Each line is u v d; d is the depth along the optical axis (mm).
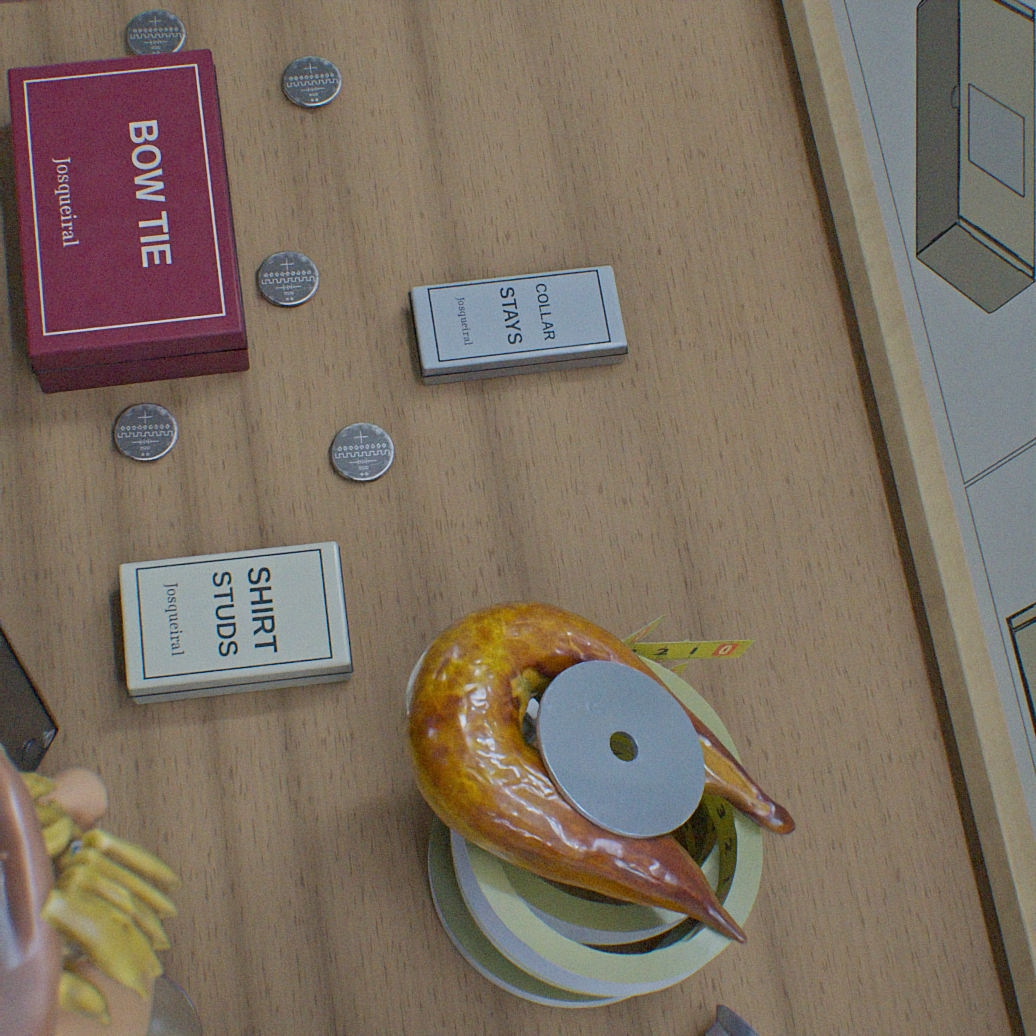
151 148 685
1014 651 640
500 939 558
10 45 731
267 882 628
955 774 651
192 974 617
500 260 710
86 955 327
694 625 665
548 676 576
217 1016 613
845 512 682
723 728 614
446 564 668
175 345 664
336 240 709
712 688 658
